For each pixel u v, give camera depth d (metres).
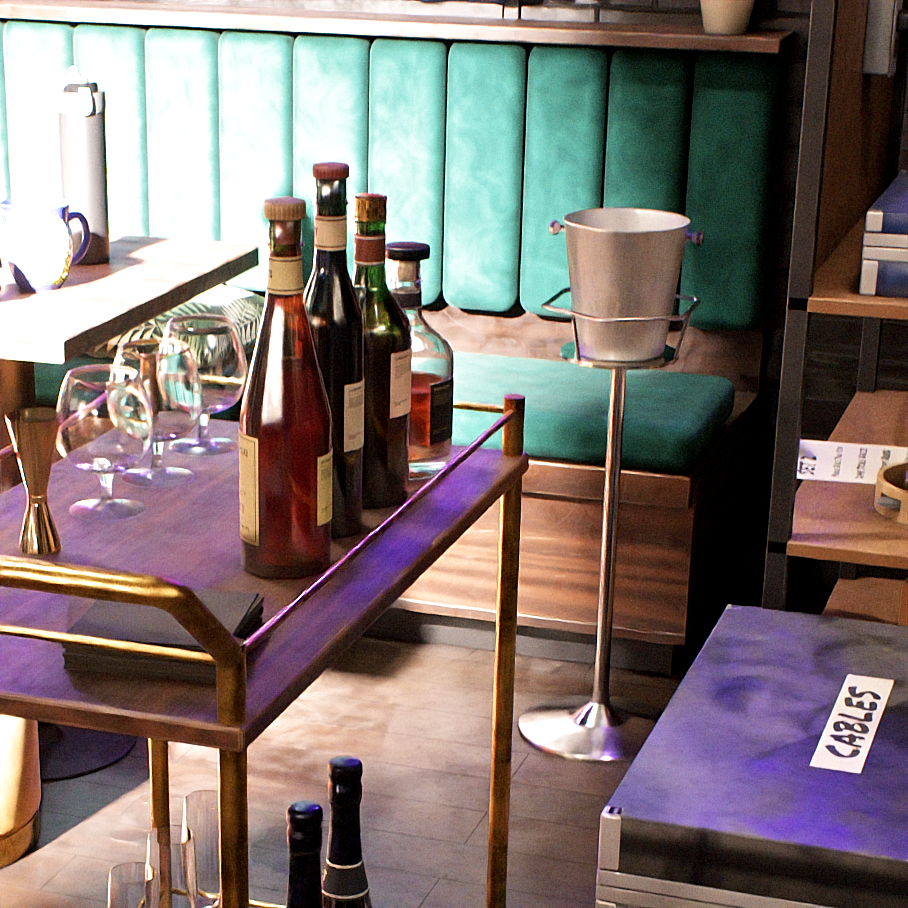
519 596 3.919
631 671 3.946
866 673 2.678
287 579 1.941
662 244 3.318
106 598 1.526
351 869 2.287
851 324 4.147
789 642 2.772
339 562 1.833
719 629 2.812
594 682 3.667
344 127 4.231
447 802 3.438
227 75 4.274
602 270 3.336
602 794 3.469
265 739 3.656
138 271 3.377
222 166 4.351
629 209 3.469
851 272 3.163
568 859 3.260
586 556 3.850
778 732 2.511
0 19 4.438
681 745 2.475
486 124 4.136
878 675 2.672
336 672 3.931
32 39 4.383
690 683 2.644
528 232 4.186
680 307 4.151
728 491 4.054
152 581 1.512
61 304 3.164
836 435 3.651
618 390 3.471
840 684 2.645
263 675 1.734
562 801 3.444
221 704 1.641
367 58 4.195
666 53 3.991
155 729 1.662
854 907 2.253
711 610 4.238
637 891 2.331
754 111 3.964
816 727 2.525
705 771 2.411
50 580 1.533
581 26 4.025
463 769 3.552
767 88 3.949
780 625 2.827
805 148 2.940
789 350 3.043
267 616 1.856
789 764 2.429
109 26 4.332
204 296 4.074
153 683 1.717
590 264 3.344
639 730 3.657
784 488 3.115
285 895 3.149
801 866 2.256
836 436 3.645
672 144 4.036
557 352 4.328
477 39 4.037
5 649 1.781
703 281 4.104
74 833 3.327
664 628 3.848
